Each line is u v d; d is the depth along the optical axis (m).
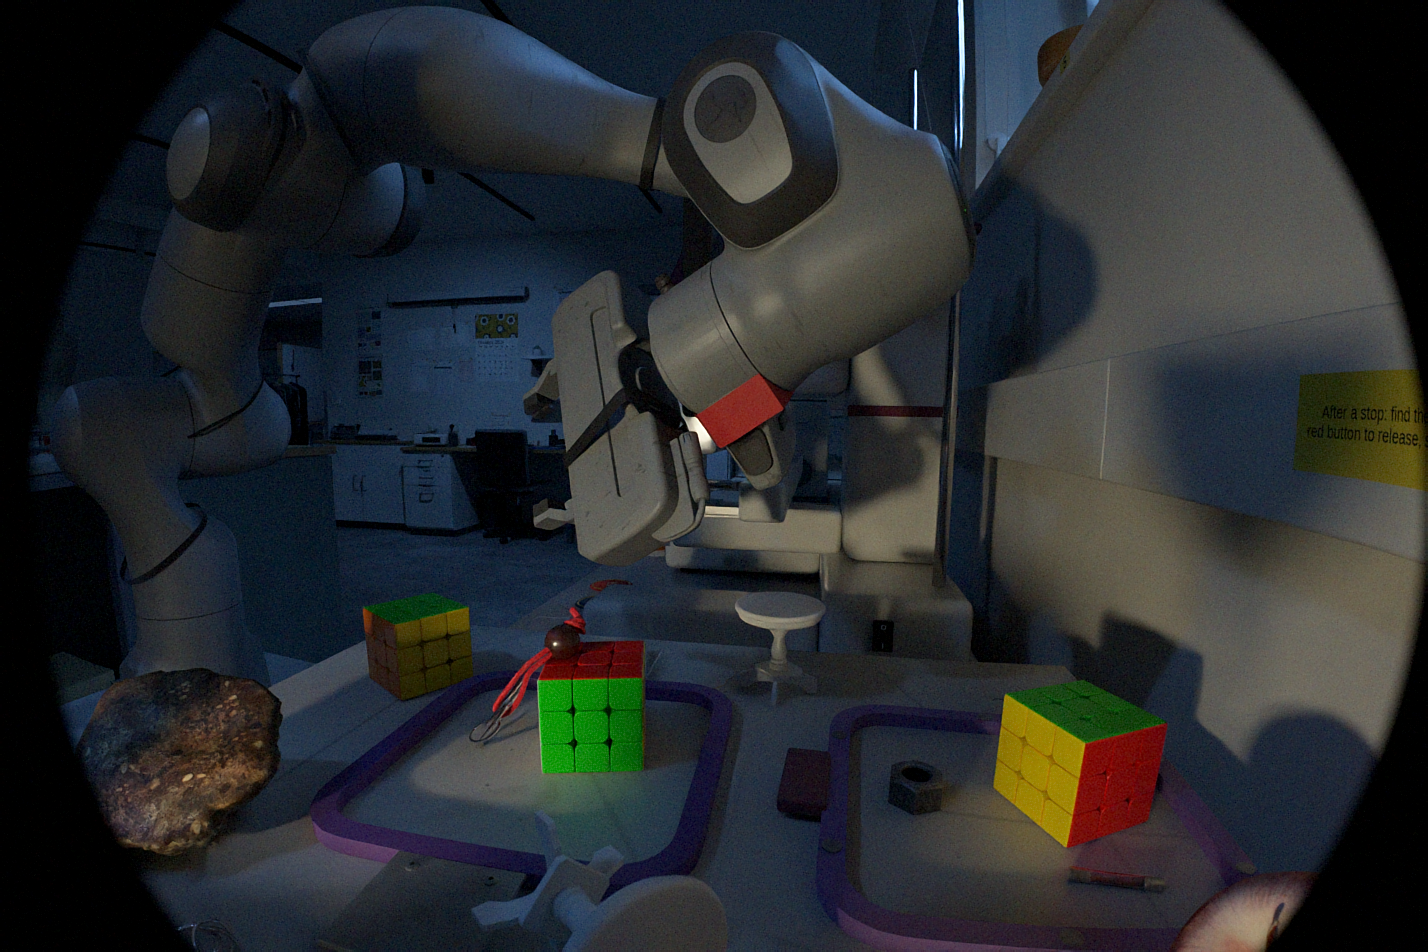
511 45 0.357
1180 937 0.149
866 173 0.279
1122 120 0.510
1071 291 0.652
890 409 0.792
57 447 0.453
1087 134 0.591
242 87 0.360
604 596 0.757
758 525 0.903
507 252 5.189
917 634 0.665
